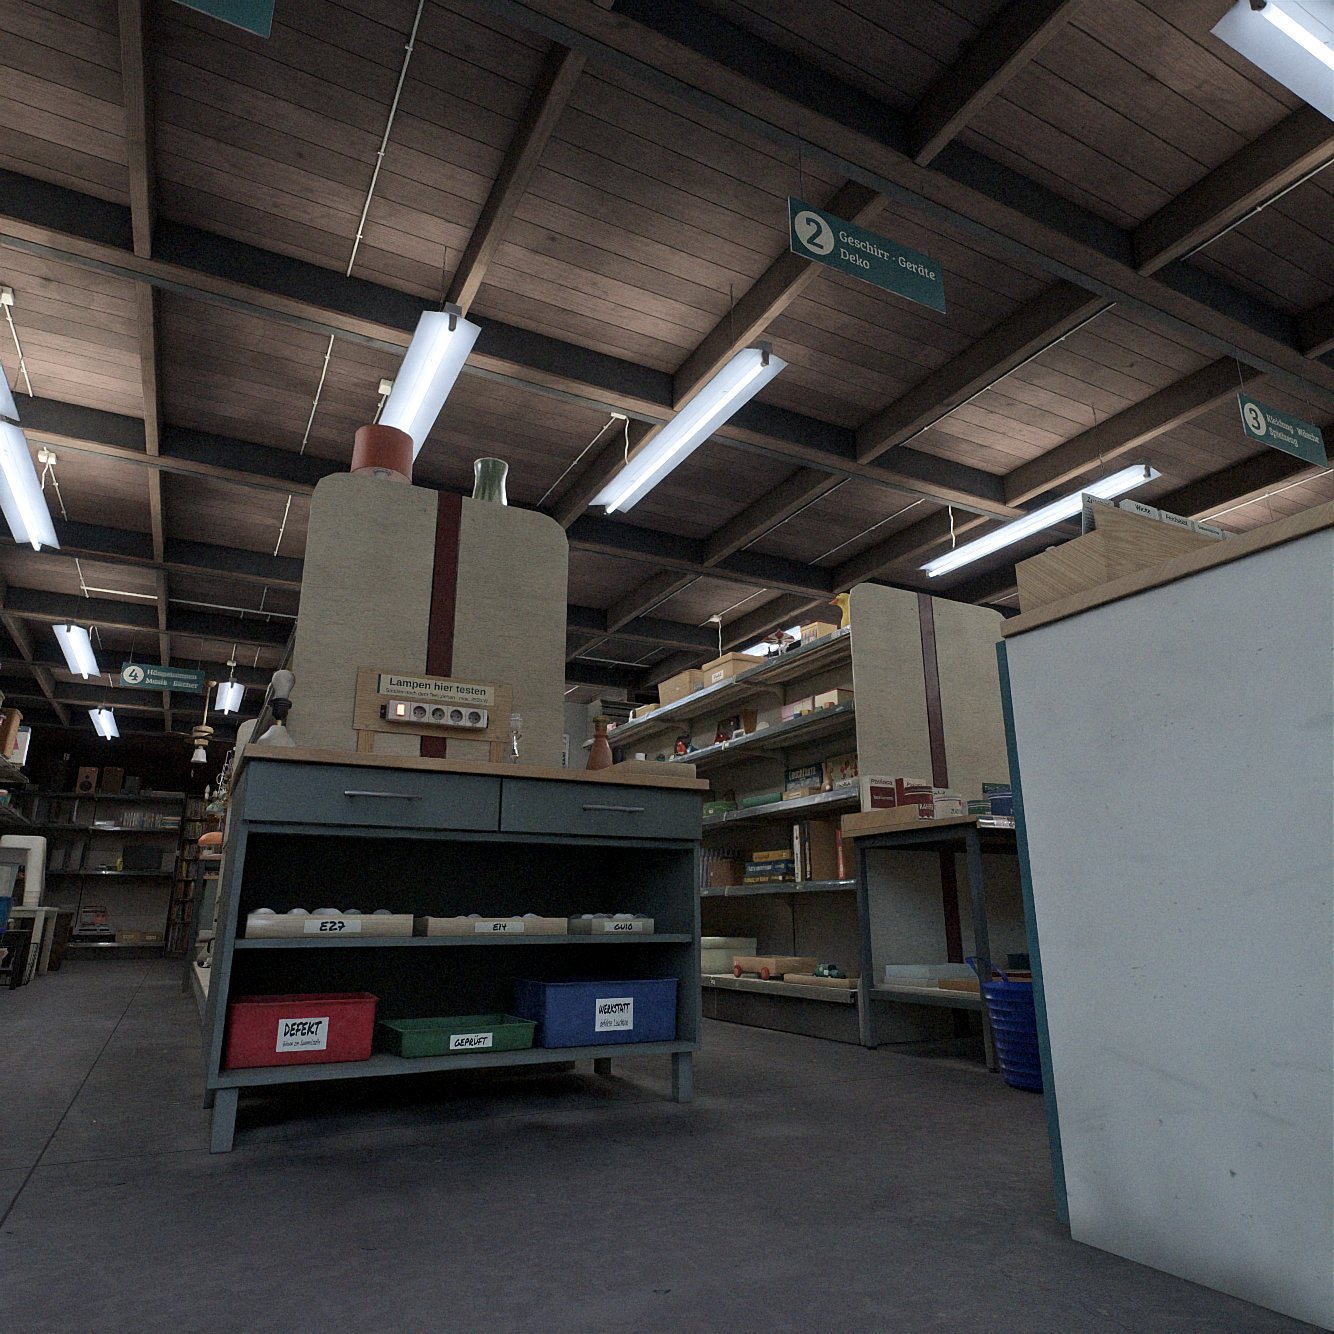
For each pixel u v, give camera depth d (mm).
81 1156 1722
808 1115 2064
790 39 2784
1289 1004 1055
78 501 5832
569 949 2711
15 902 10914
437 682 2776
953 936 3501
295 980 2348
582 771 2236
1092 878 1304
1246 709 1140
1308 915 1048
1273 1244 1038
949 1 2671
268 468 5130
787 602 7461
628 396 4327
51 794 11030
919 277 2922
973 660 3935
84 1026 3858
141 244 3338
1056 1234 1281
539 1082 2494
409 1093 2341
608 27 2527
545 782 2204
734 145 3165
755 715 5042
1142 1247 1173
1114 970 1256
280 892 2382
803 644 4189
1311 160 2982
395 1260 1190
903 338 4219
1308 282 3855
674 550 6323
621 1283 1113
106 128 3090
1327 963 1025
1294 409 4817
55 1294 1085
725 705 5183
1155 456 5303
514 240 3604
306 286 3691
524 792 2173
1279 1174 1042
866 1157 1698
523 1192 1486
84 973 7806
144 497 5780
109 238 3368
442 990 2513
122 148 3170
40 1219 1358
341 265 3739
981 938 2720
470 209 3447
